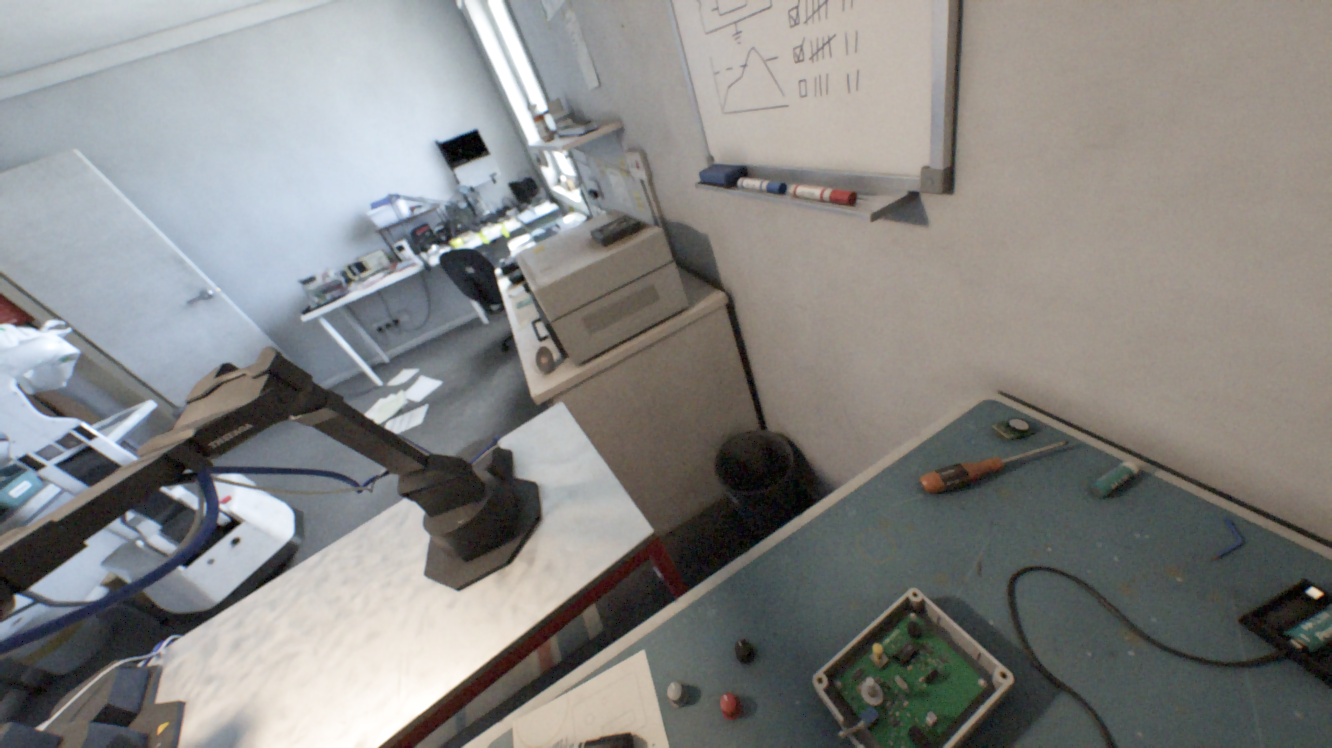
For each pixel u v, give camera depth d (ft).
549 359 4.019
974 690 1.140
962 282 1.885
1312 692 0.998
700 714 1.320
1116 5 1.098
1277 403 1.192
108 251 9.441
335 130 10.488
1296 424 1.179
